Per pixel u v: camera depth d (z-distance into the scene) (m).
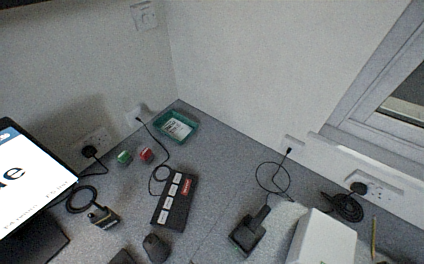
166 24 0.860
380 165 0.652
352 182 0.752
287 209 0.764
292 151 0.844
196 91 1.041
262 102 0.810
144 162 0.866
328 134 0.737
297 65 0.623
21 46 0.519
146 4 0.712
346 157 0.730
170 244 0.674
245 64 0.742
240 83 0.818
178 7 0.764
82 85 0.686
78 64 0.645
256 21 0.614
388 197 0.698
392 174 0.634
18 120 0.586
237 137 0.999
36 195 0.589
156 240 0.651
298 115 0.742
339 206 0.766
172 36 0.887
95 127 0.807
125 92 0.849
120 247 0.665
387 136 0.664
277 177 0.855
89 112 0.754
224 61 0.795
